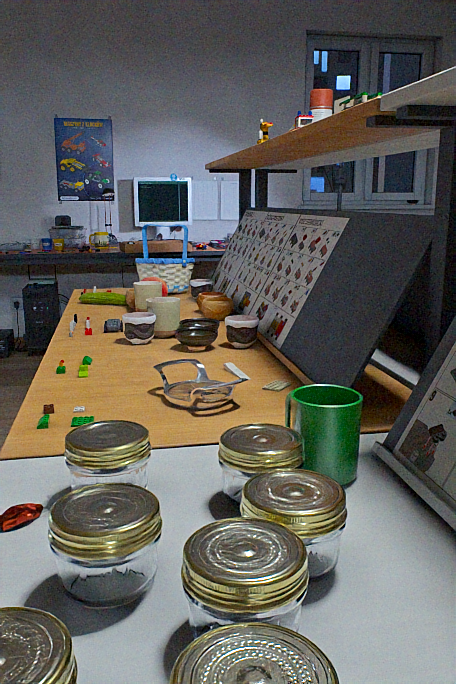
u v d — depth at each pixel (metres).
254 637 0.348
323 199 4.894
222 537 0.452
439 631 0.455
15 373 3.791
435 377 0.727
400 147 1.269
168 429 0.857
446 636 0.450
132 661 0.426
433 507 0.618
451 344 0.728
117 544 0.457
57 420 0.893
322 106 1.685
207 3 4.323
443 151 0.828
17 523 0.596
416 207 4.889
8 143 4.294
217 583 0.398
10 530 0.596
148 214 4.379
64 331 1.496
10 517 0.596
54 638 0.346
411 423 0.730
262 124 1.623
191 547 0.437
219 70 4.437
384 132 0.983
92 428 0.667
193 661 0.329
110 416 0.909
